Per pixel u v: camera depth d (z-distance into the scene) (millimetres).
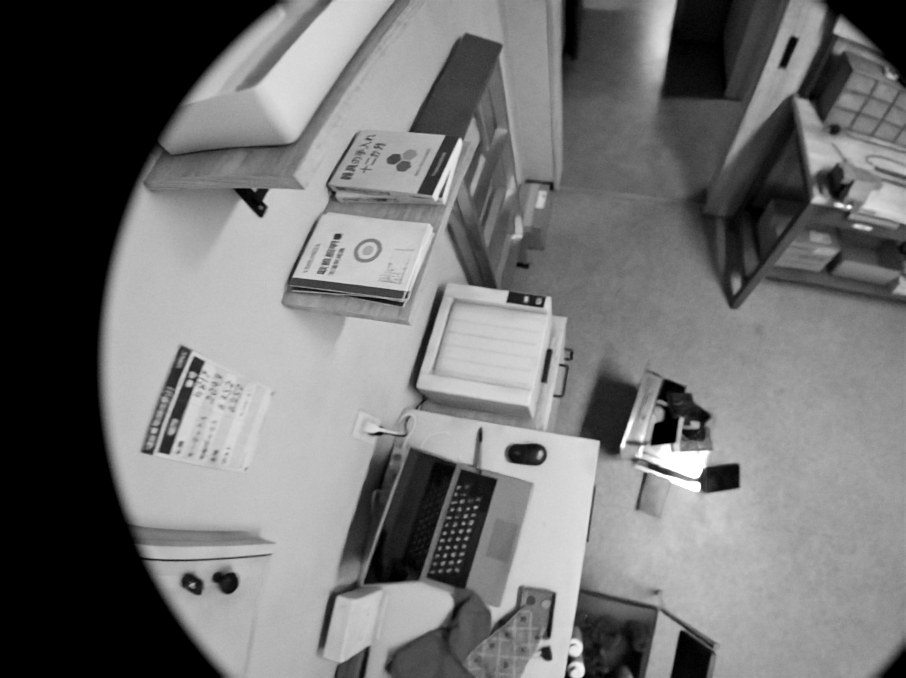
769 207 1880
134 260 372
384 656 949
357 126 747
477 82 1012
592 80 2760
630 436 1501
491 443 1140
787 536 1667
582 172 2429
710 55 2867
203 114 301
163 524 446
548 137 2033
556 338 1382
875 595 1548
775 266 1942
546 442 1137
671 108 2630
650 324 2049
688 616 1574
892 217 1255
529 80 1741
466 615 963
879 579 1572
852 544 1636
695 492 1752
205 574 446
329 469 848
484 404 1180
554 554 1032
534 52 1608
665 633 1554
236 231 522
